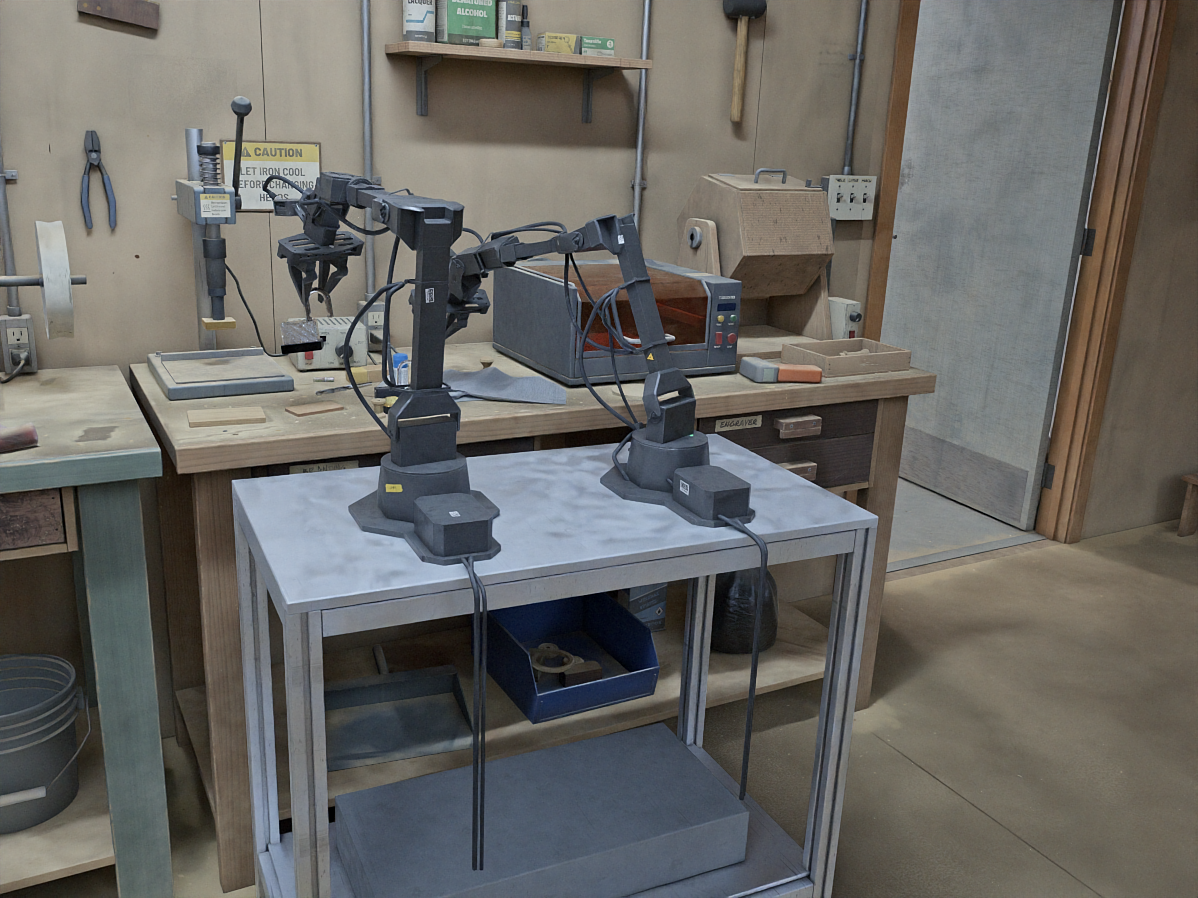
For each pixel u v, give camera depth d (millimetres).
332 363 2162
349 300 2342
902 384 2357
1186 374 3912
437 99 2315
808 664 2585
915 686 2790
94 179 2041
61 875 1790
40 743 1843
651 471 1694
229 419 1769
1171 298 3747
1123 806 2322
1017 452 3912
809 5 2705
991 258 3936
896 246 4369
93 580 1682
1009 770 2437
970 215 4006
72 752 1939
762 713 2628
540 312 2185
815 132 2820
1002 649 3015
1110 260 3556
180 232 2140
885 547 2542
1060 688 2813
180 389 1899
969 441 4115
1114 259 3543
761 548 1526
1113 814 2294
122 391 1949
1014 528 3963
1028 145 3742
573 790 1871
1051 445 3835
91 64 1987
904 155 4281
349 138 2248
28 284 1848
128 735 1778
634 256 1704
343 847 1793
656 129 2591
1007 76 3794
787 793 2315
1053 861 2137
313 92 2189
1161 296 3716
